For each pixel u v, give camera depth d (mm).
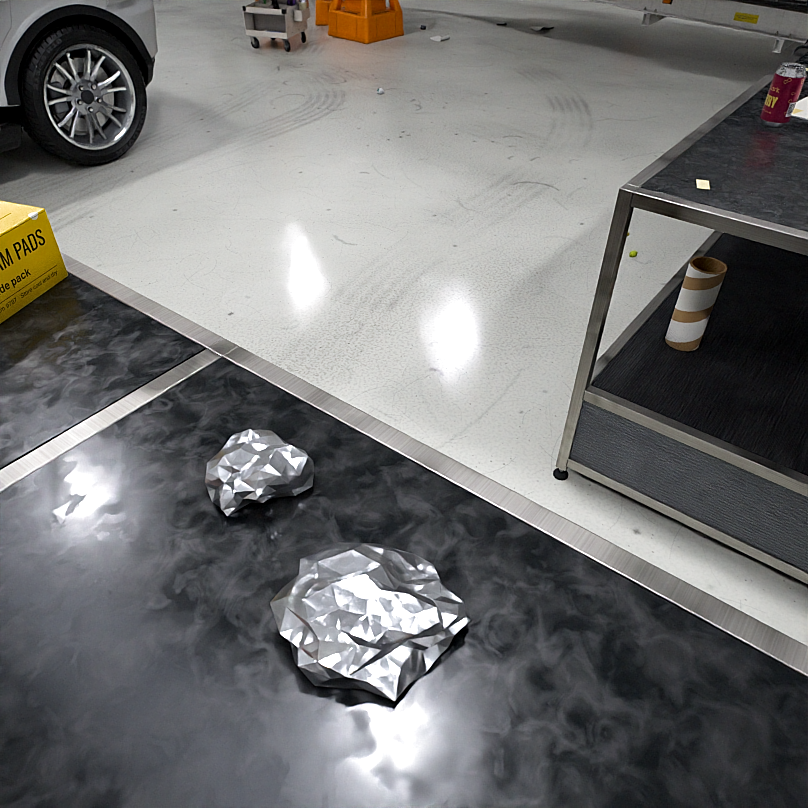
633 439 1616
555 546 647
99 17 3182
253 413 790
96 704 525
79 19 3445
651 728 515
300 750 500
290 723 515
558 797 478
